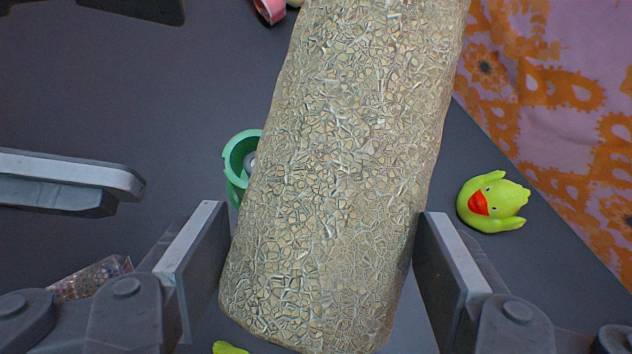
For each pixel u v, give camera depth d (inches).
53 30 19.58
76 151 17.61
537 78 14.39
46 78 18.71
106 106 18.37
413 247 4.56
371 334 3.77
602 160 14.02
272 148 4.12
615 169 13.78
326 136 3.80
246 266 3.90
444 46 4.17
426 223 4.04
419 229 4.32
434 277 3.68
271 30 20.11
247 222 4.07
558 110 14.40
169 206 16.96
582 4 11.60
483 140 18.57
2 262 15.98
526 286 16.47
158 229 16.63
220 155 17.81
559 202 17.08
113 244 16.36
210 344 15.28
